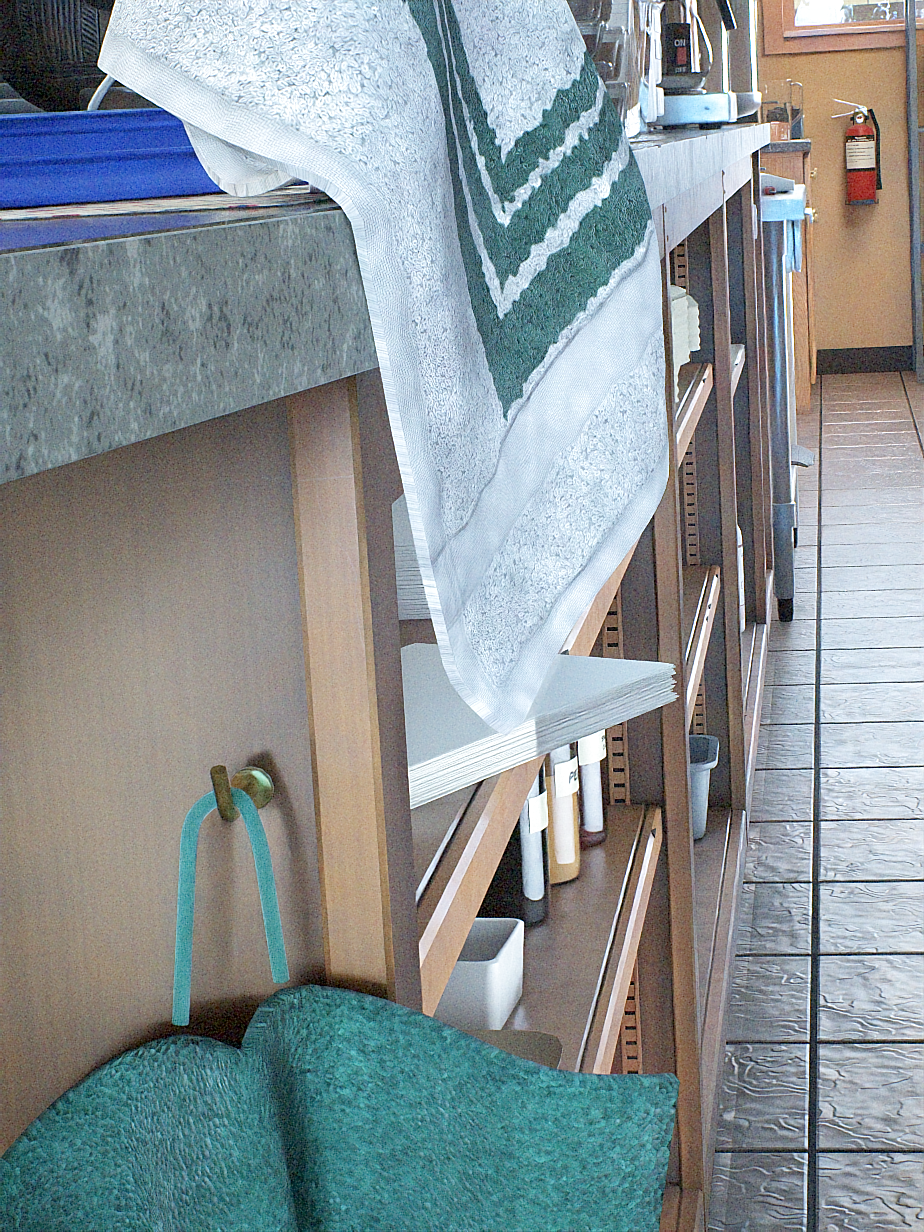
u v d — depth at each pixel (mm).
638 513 692
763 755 4129
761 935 3224
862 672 4696
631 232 690
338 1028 675
